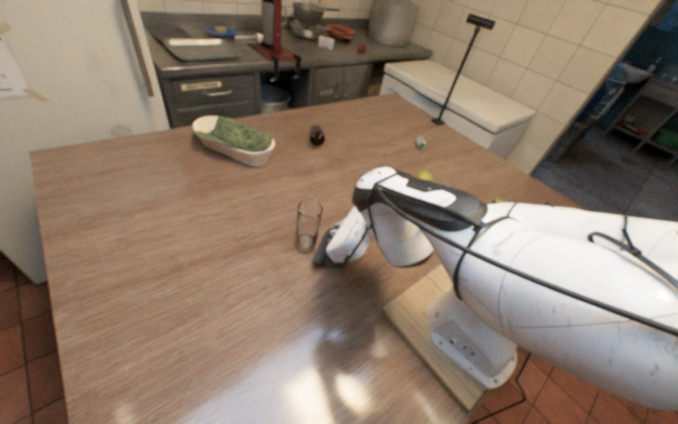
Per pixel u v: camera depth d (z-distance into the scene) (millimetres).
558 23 1726
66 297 624
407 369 646
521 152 2124
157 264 716
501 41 1979
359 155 1238
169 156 1011
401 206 371
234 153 1025
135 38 961
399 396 604
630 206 2907
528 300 229
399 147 1350
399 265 490
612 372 185
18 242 1167
